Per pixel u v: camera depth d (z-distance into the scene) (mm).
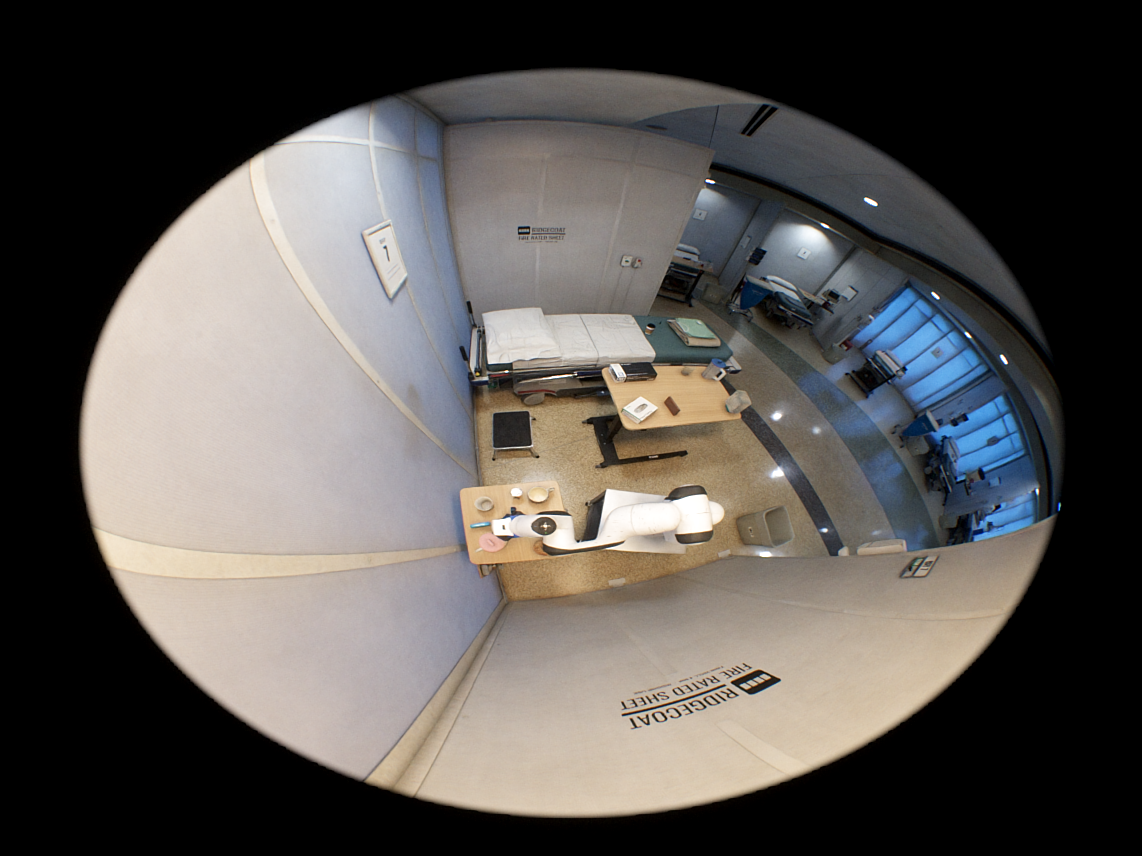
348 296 424
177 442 89
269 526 214
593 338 1823
